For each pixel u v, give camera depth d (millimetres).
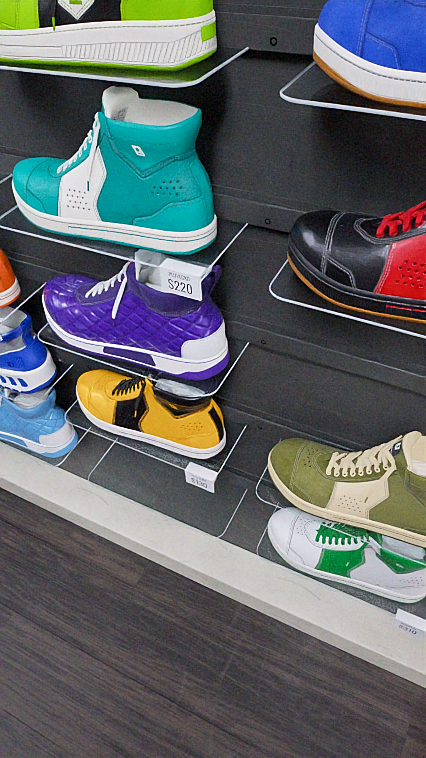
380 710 1131
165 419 880
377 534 846
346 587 1225
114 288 741
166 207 597
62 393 1233
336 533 927
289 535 965
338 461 811
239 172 661
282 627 1264
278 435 946
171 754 1089
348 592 1236
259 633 1256
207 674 1197
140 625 1279
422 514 739
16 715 1149
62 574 1377
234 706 1149
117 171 597
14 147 802
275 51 536
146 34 475
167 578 1360
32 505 1526
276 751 1086
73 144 748
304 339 787
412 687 1160
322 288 555
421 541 777
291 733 1108
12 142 797
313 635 1238
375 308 539
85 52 508
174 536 1360
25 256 959
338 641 1197
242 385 924
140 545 1358
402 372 730
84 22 490
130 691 1177
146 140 546
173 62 487
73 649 1244
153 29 470
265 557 1309
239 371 904
